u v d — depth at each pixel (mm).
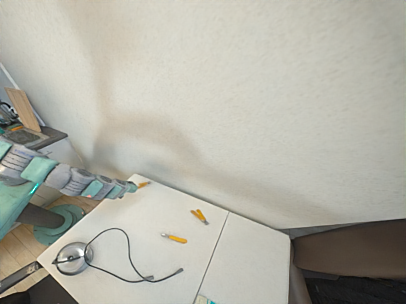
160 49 335
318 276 717
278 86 283
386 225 463
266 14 226
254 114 342
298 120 309
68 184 331
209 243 589
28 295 638
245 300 460
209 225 645
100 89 531
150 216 687
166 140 566
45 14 410
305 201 461
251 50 264
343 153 314
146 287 491
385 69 211
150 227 647
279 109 310
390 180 309
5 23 513
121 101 525
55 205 1511
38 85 725
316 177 384
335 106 265
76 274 492
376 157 292
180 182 766
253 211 641
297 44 233
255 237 601
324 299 568
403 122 240
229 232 620
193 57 315
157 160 711
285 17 219
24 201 678
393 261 405
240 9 234
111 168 1139
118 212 708
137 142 677
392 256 413
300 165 380
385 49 199
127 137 687
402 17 178
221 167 530
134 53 371
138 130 605
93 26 370
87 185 352
